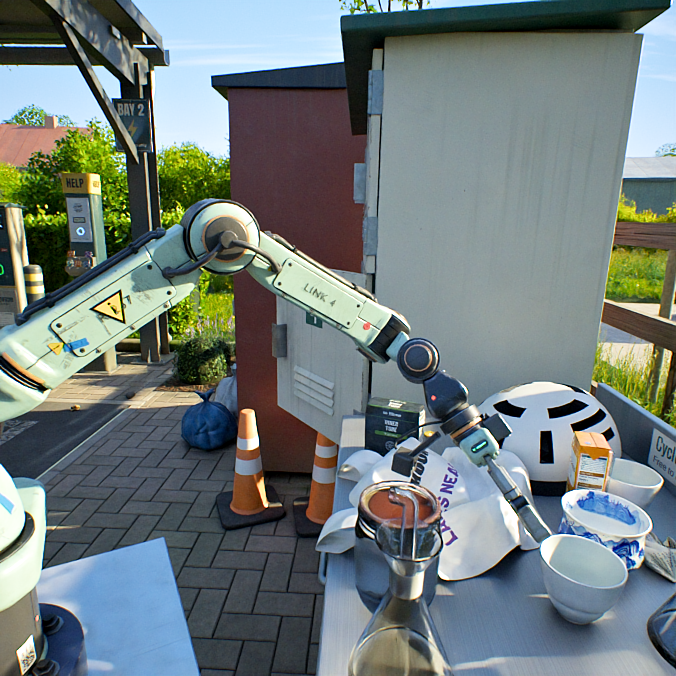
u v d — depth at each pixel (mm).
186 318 4940
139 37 3587
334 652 426
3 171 20778
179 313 4837
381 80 881
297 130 1944
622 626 461
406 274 961
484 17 814
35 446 2639
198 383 3668
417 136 899
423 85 879
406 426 752
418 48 865
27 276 3416
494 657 425
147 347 4202
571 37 850
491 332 981
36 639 459
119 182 13632
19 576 410
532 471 676
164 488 2253
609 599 432
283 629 1486
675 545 568
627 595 500
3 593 399
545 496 682
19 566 409
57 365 404
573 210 918
